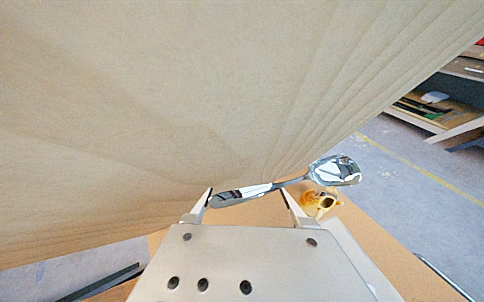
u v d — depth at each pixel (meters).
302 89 0.089
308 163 0.446
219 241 0.090
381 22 0.067
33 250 0.152
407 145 1.324
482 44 0.910
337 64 0.082
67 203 0.097
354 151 1.340
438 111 1.269
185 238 0.091
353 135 1.460
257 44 0.053
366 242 0.353
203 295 0.065
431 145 1.299
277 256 0.080
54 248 0.175
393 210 1.008
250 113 0.090
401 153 1.279
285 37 0.055
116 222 0.182
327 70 0.083
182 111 0.067
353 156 1.308
